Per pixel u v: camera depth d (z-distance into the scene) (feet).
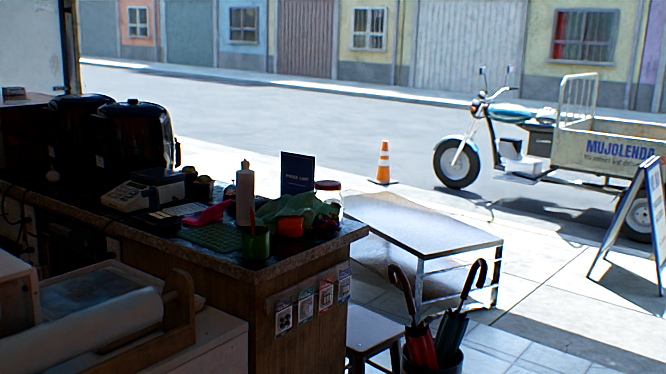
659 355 10.498
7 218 8.299
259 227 5.791
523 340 10.896
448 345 7.401
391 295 12.591
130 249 6.656
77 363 4.695
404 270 12.535
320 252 6.114
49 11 13.416
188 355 4.922
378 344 7.696
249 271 5.394
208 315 5.552
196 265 5.992
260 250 5.597
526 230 17.021
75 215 7.053
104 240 7.066
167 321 5.155
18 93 9.565
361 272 13.737
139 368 4.611
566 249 15.613
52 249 8.422
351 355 7.759
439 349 7.476
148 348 4.648
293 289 5.912
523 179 18.970
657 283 13.606
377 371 9.773
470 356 10.310
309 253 5.967
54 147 8.229
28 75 13.303
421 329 7.311
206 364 5.114
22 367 3.869
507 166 19.543
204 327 5.329
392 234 11.897
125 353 4.493
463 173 20.990
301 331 6.216
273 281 5.705
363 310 8.599
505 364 10.089
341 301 6.518
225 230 6.376
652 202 12.914
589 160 16.584
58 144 8.149
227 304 5.812
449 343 7.393
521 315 11.870
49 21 13.459
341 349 6.912
